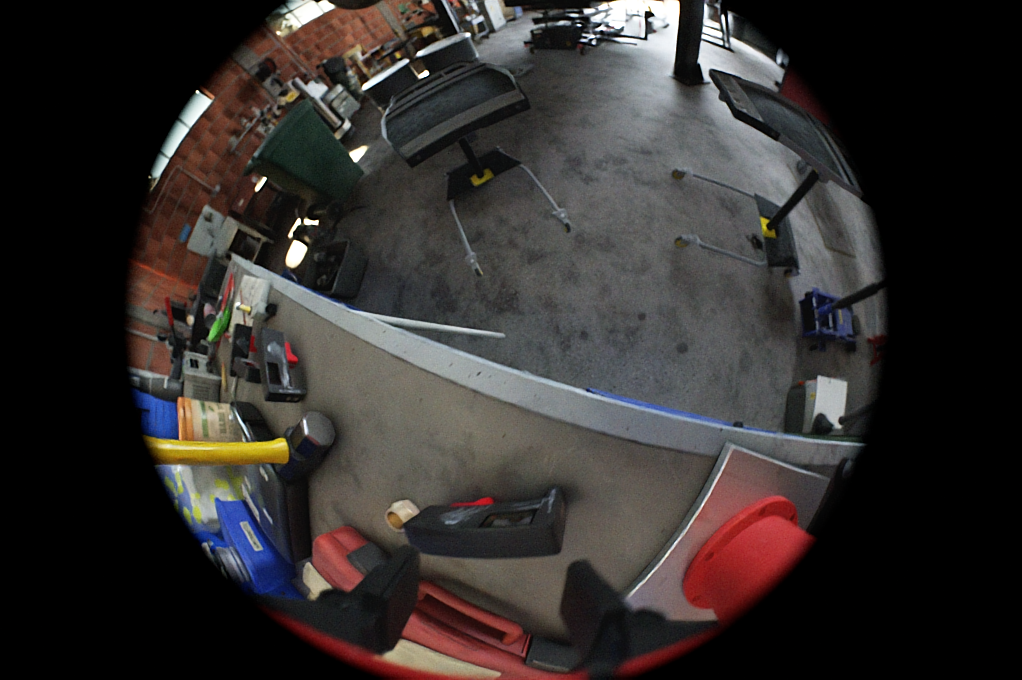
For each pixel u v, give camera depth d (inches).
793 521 2.29
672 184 43.03
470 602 5.37
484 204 54.51
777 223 27.20
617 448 6.12
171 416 11.00
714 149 41.72
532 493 6.38
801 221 29.95
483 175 51.31
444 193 59.55
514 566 5.66
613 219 44.87
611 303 41.07
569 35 58.60
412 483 7.43
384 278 57.38
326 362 10.09
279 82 48.49
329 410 9.35
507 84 23.58
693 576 3.20
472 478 6.98
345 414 9.01
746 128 39.63
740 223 36.28
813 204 28.40
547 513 4.58
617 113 52.75
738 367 31.11
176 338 14.75
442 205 58.38
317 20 47.43
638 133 48.98
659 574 3.89
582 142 52.46
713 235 37.90
